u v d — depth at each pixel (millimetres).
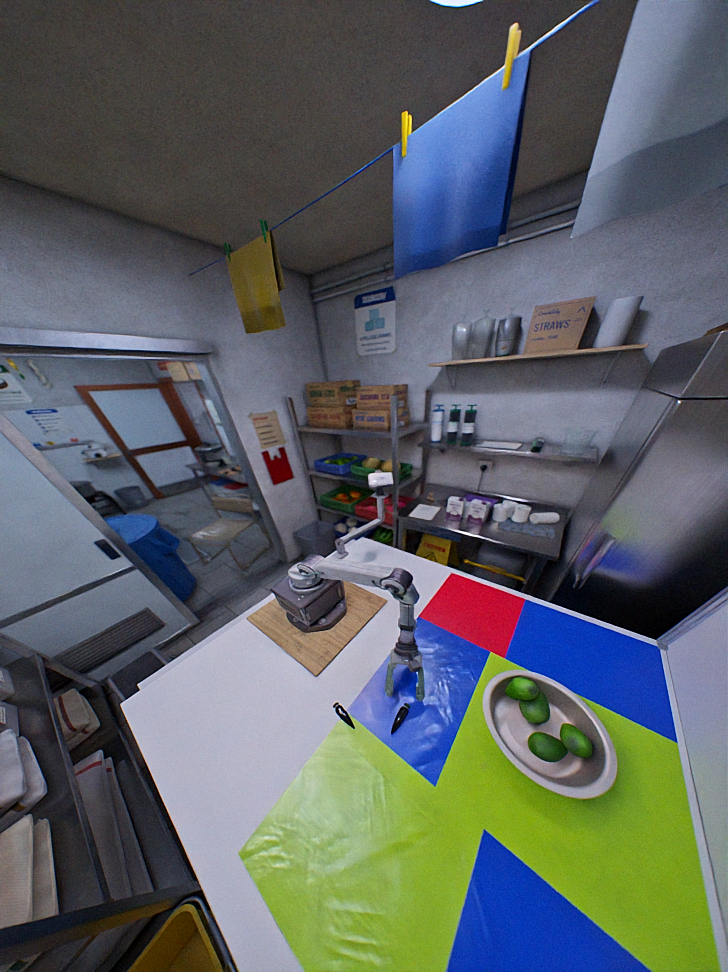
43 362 2945
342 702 736
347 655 862
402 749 635
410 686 764
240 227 1155
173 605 1681
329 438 2353
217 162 820
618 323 1016
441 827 521
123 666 1422
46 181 853
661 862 471
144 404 3630
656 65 344
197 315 1322
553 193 1013
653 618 982
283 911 447
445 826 522
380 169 884
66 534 1179
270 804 563
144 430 3724
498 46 572
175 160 804
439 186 540
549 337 1119
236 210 1044
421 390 1729
